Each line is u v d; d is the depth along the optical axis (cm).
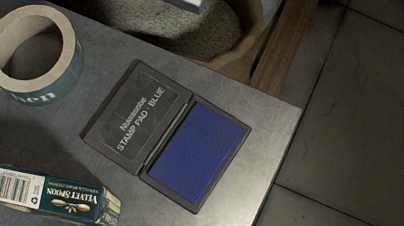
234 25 100.7
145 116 55.3
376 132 144.1
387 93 147.6
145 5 104.0
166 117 55.3
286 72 139.7
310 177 140.3
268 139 55.3
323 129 144.4
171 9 102.8
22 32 57.2
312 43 152.4
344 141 143.3
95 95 56.8
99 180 54.0
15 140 55.3
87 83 57.3
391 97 147.2
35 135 55.5
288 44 142.2
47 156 54.8
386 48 152.0
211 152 53.7
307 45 152.2
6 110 56.3
